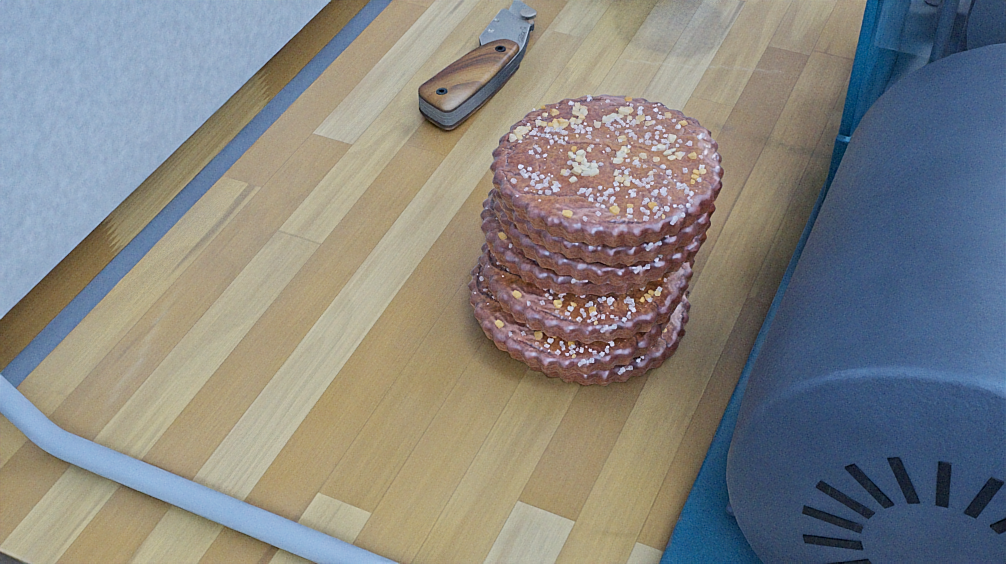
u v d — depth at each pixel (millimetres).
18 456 602
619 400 623
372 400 625
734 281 683
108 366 643
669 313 607
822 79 817
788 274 669
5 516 577
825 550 462
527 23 842
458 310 669
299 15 821
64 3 616
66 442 590
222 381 635
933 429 405
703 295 676
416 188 742
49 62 618
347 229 716
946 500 418
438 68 830
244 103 849
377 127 785
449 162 759
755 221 718
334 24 931
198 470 595
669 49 844
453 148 769
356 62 836
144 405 624
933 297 419
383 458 599
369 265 695
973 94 506
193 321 665
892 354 409
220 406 623
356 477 591
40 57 612
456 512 576
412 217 723
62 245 667
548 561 557
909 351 407
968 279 422
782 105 797
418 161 760
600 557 558
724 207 727
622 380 629
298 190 742
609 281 586
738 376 634
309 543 549
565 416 616
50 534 569
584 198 562
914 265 435
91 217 683
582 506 578
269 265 696
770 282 682
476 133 780
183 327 662
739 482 468
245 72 782
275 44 804
